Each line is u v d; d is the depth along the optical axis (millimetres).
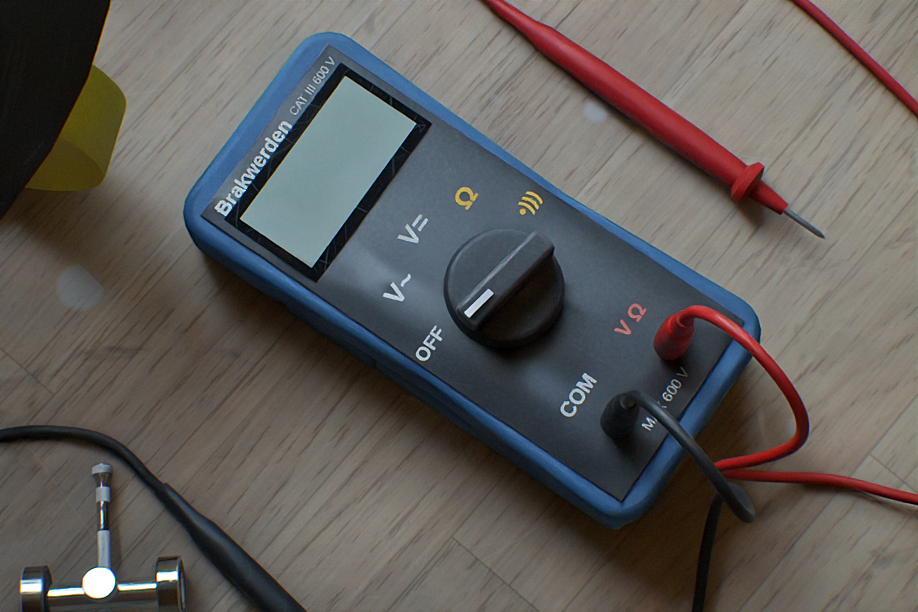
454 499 690
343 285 662
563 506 690
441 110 676
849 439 696
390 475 691
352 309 661
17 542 685
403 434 694
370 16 723
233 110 716
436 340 659
